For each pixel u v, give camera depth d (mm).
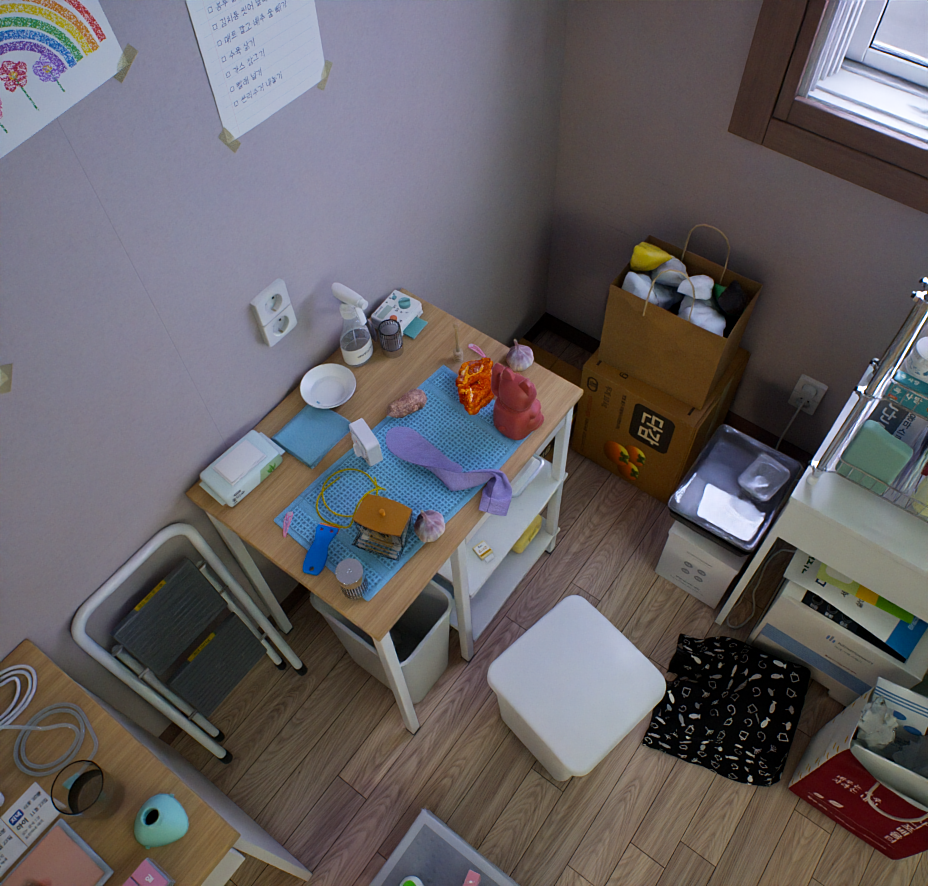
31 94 924
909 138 1543
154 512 1486
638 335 1950
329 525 1476
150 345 1271
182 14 1033
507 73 1728
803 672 1953
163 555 1575
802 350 2077
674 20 1668
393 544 1448
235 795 1919
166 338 1292
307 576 1429
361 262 1632
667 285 1953
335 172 1429
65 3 906
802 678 1948
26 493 1214
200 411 1451
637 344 1977
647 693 1730
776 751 1878
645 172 1985
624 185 2054
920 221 1647
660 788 1922
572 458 2415
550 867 1834
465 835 1870
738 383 2211
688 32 1667
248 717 2016
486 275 2132
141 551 1494
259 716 2017
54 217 1026
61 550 1336
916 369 1273
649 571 2219
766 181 1798
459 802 1908
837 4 1462
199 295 1305
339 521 1483
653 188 2005
